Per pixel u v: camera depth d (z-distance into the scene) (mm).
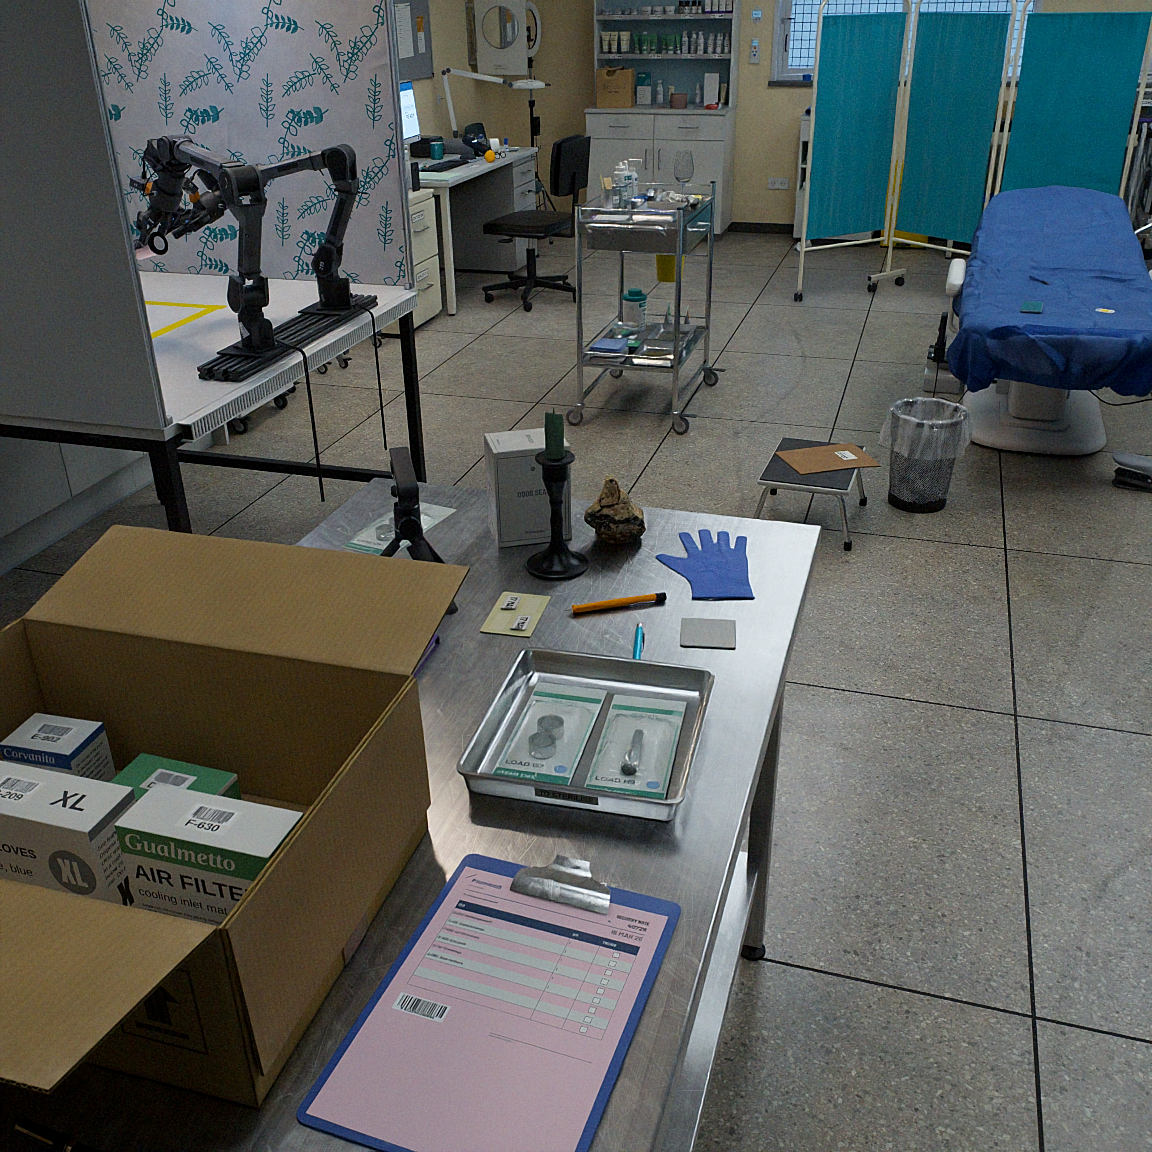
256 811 985
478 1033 958
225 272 3746
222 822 972
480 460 4550
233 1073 888
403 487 1518
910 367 5534
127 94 3566
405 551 1787
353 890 1012
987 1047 2016
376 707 1139
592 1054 937
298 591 1224
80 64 2120
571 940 1050
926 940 2242
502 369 5623
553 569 1701
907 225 6679
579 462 4513
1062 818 2559
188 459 4079
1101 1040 2025
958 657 3171
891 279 7152
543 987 1001
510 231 6482
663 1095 906
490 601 1637
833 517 4010
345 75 3334
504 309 6662
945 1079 1959
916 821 2559
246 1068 880
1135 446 4559
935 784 2675
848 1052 2012
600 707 1385
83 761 1179
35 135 2215
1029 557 3708
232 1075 889
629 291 5128
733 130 8175
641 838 1178
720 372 5517
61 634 1218
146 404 2425
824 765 2747
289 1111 899
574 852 1161
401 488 1517
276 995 892
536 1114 888
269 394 2783
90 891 1045
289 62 3367
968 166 6248
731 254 7889
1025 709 2941
